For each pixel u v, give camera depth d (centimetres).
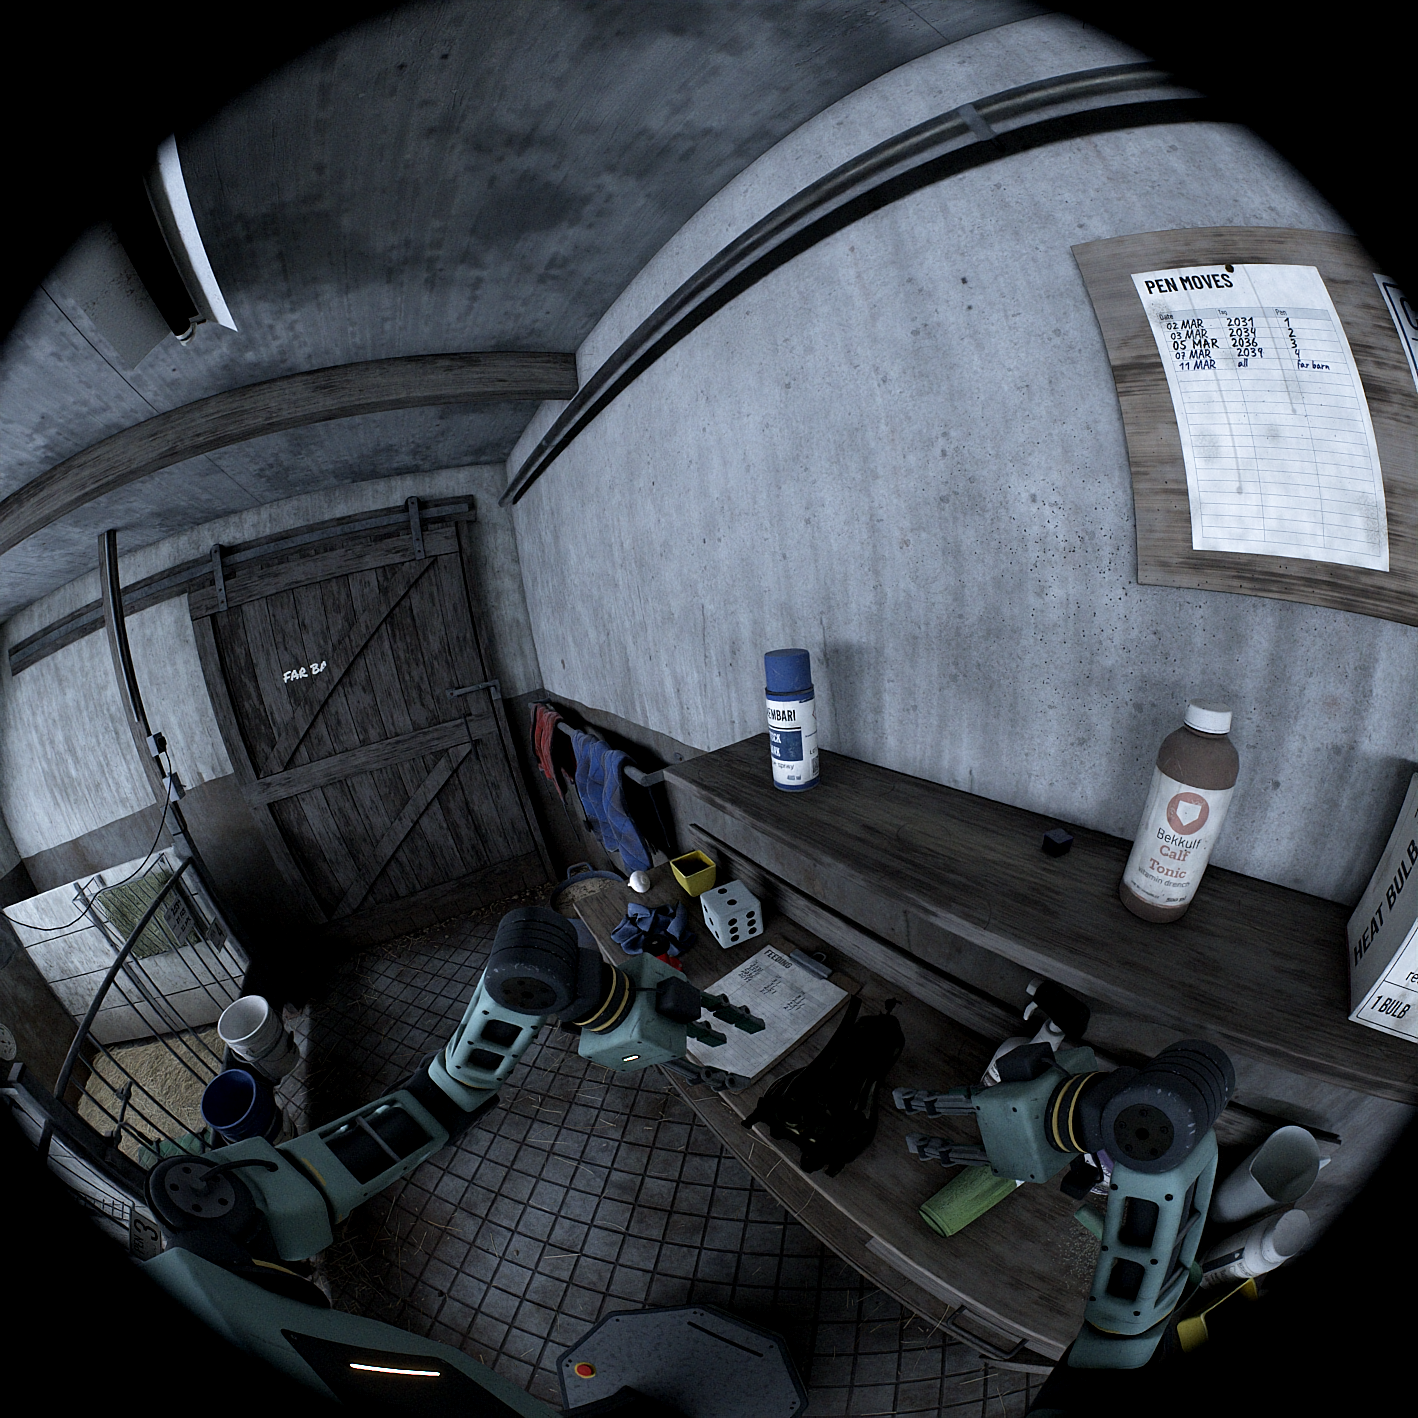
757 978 80.4
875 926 77.3
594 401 97.0
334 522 157.6
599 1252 64.8
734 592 84.4
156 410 41.1
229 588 129.1
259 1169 11.0
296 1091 96.9
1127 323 20.8
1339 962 10.8
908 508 50.9
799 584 70.5
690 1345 30.1
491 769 221.8
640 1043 29.8
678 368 75.8
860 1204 35.3
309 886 170.7
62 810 74.1
